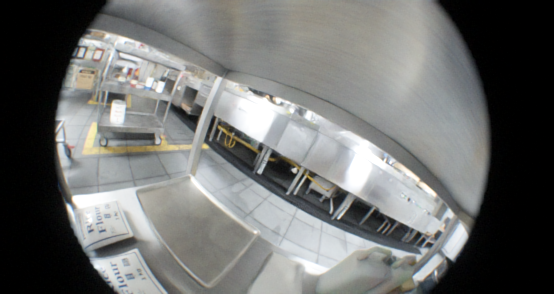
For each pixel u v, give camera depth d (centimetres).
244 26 13.1
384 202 89.0
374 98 16.2
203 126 51.2
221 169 122.7
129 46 25.9
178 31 16.0
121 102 48.8
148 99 187.9
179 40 21.8
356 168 103.6
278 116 131.3
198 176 93.3
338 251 67.1
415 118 10.9
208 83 168.5
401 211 80.0
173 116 184.9
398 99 11.3
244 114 145.8
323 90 27.3
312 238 78.5
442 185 14.0
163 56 60.4
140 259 8.2
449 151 5.9
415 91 7.2
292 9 7.6
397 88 9.7
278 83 38.9
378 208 96.8
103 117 35.9
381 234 93.4
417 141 15.1
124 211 16.8
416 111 9.6
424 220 56.9
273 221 85.4
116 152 45.0
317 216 112.5
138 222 18.7
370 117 24.8
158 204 28.6
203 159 121.5
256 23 11.8
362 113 26.0
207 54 32.1
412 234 72.9
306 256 58.8
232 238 33.9
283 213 99.8
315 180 140.9
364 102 20.2
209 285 13.8
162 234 20.4
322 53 13.6
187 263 17.1
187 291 9.8
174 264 15.8
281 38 14.1
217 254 25.2
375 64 9.2
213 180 99.7
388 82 10.2
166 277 10.0
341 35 8.4
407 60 5.1
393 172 85.7
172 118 174.3
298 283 24.4
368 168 98.9
